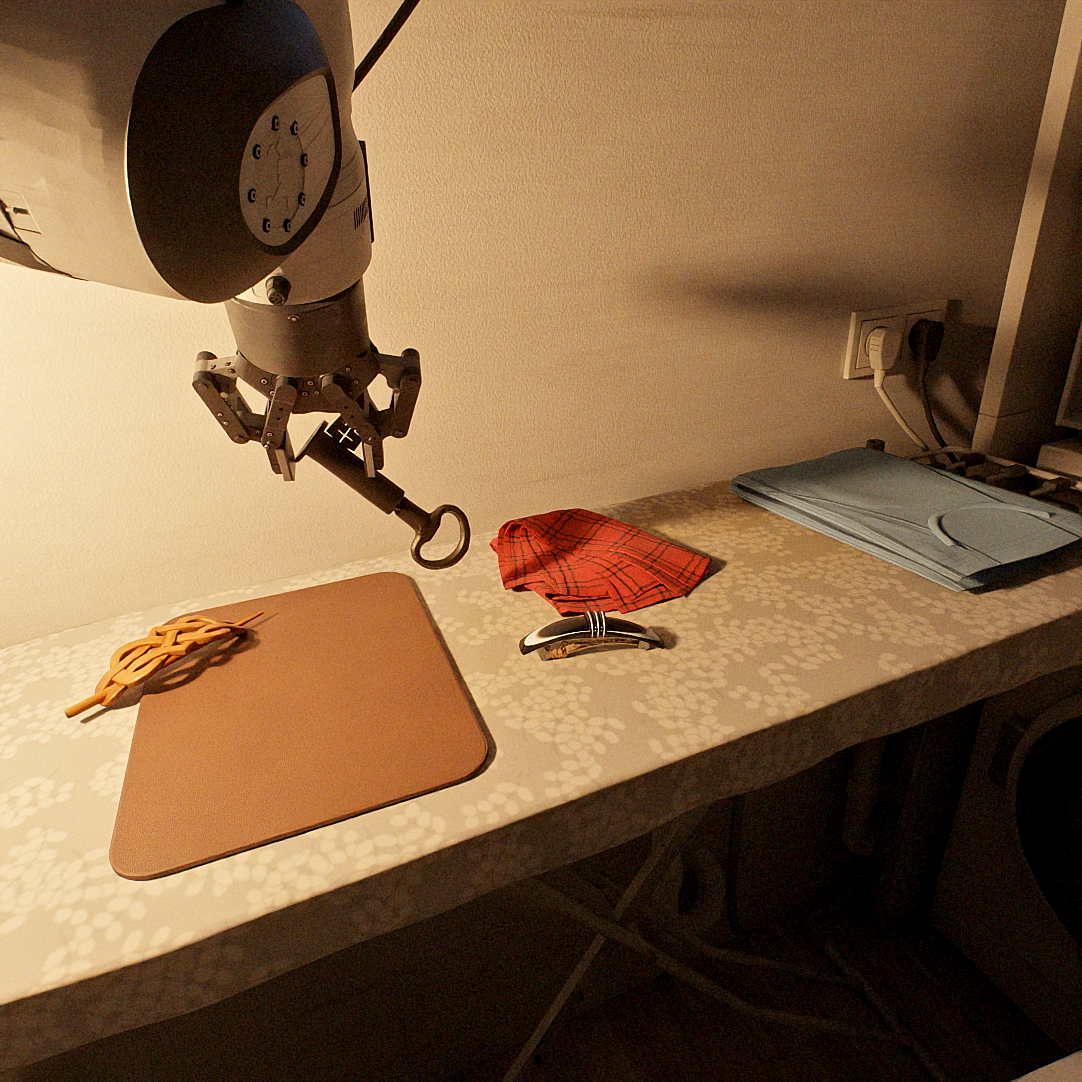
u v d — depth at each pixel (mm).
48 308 533
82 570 610
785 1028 1115
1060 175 752
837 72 715
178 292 237
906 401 927
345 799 392
